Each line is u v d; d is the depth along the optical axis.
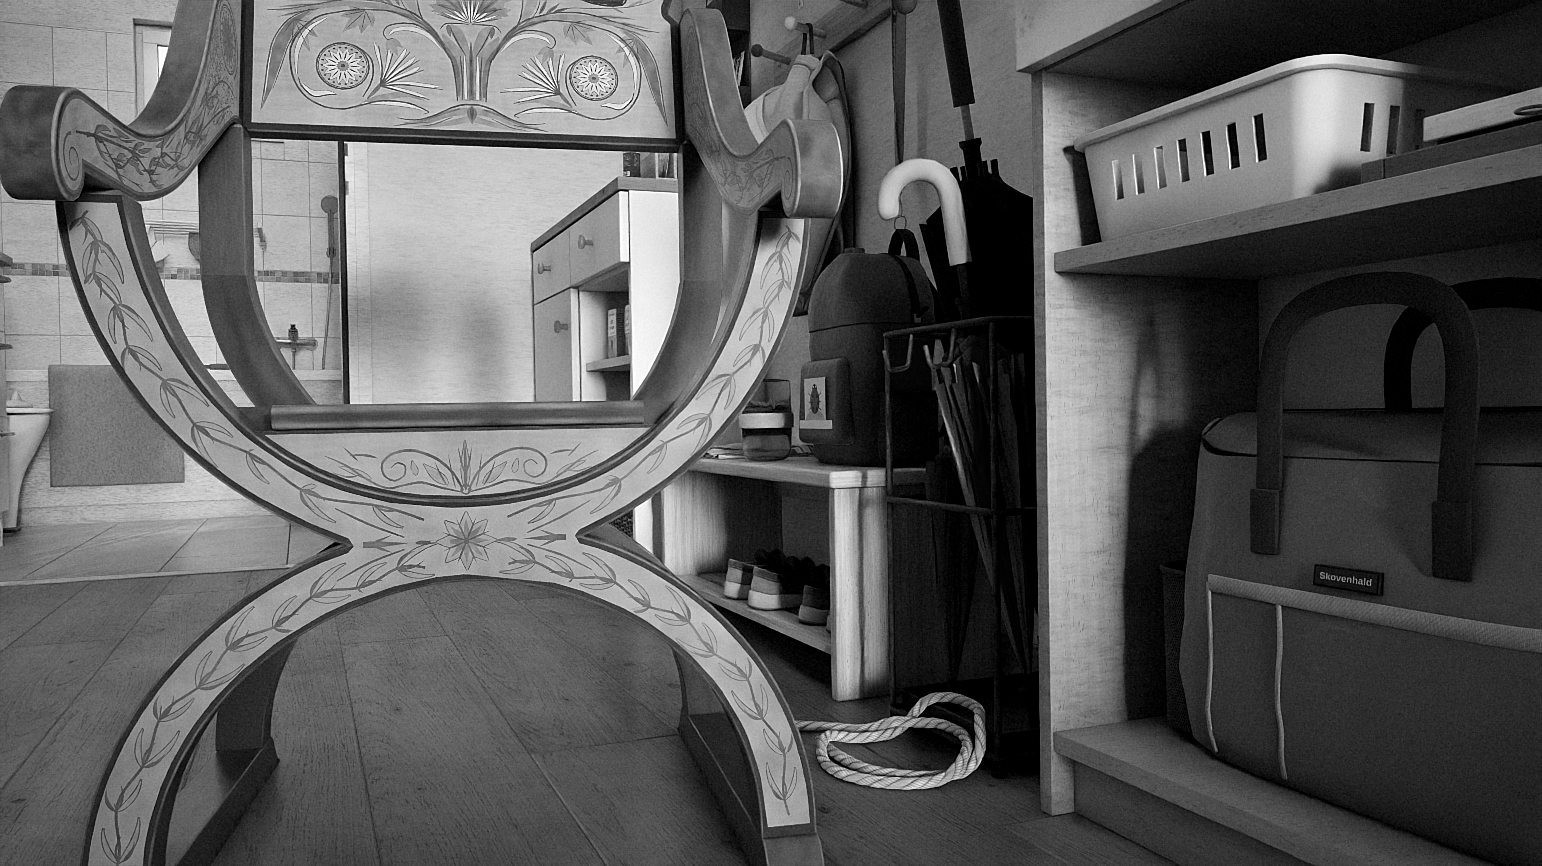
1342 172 0.803
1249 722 0.894
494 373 3.055
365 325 2.924
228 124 1.109
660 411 0.909
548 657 1.756
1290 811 0.822
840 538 1.454
